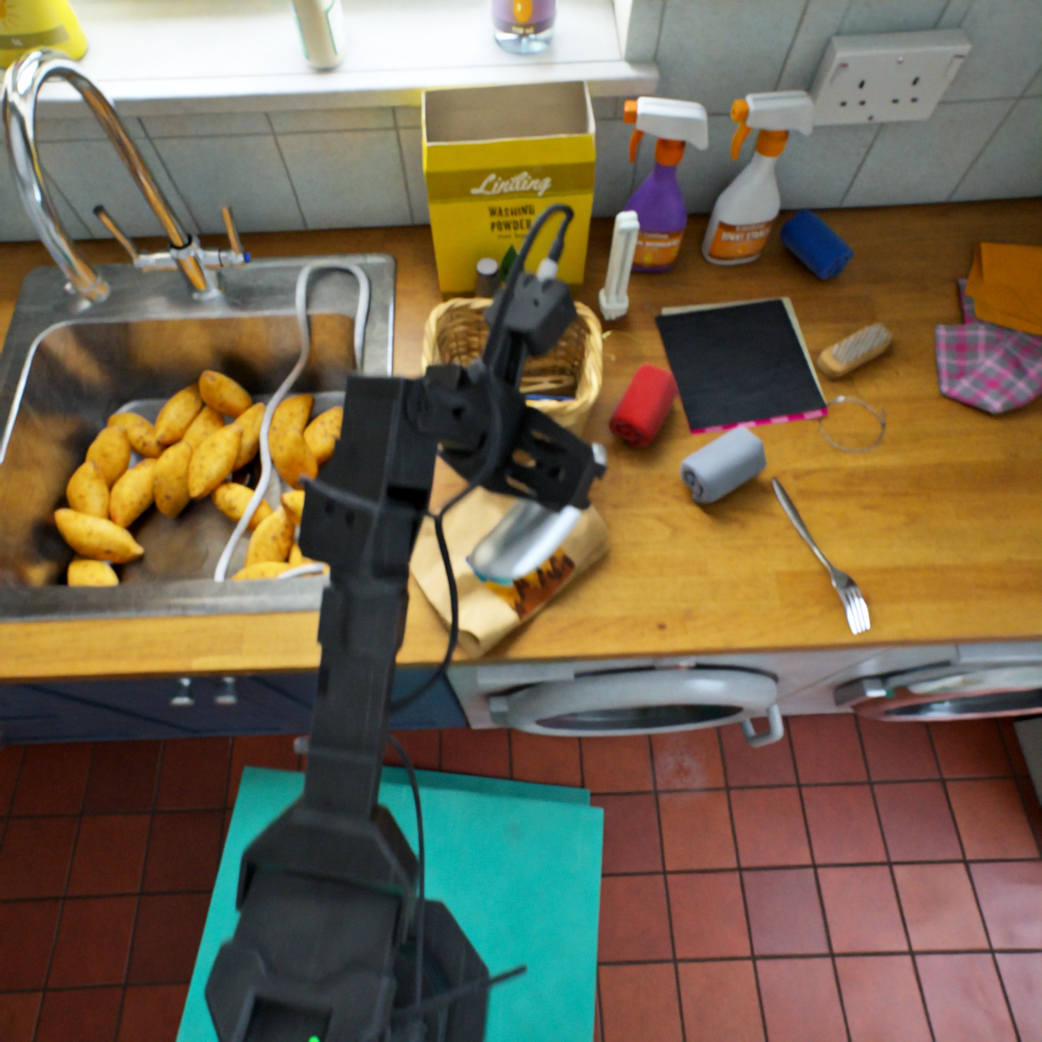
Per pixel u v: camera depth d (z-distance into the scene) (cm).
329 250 97.4
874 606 75.1
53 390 94.8
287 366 102.4
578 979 73.1
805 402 85.4
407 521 39.9
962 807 148.6
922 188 95.9
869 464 82.1
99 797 153.0
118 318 93.0
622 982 137.0
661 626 74.8
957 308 91.1
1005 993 135.4
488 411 42.4
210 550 97.7
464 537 78.7
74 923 143.2
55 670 74.1
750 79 80.7
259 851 39.6
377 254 96.4
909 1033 132.9
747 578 76.7
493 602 74.3
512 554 52.4
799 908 141.5
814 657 95.5
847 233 96.8
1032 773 150.3
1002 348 86.2
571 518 54.2
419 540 78.5
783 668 102.0
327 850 39.1
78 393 99.7
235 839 79.2
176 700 86.9
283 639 75.0
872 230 96.9
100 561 94.2
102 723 120.8
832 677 110.9
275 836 39.4
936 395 85.8
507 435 46.2
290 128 84.2
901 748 153.6
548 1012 71.9
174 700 86.9
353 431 38.5
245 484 101.5
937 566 76.8
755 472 78.4
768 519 79.6
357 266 95.8
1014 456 82.1
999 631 73.7
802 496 80.6
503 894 76.4
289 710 114.3
